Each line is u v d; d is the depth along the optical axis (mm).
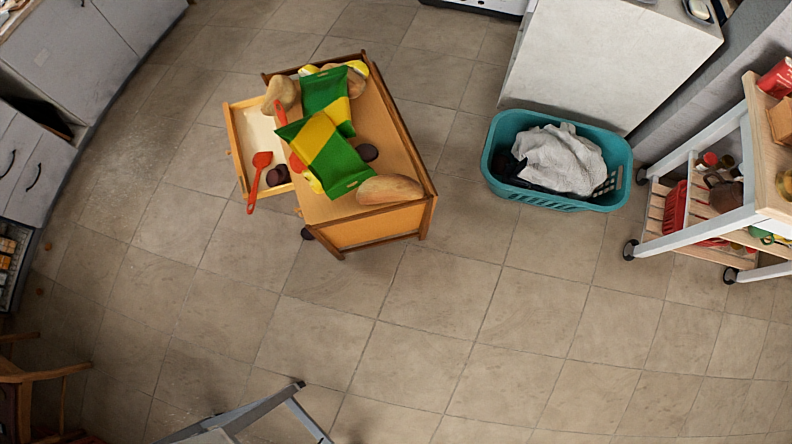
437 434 1330
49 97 1318
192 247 1561
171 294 1504
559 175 1322
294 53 1836
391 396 1381
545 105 1502
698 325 1414
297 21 1906
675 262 1502
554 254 1529
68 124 1635
